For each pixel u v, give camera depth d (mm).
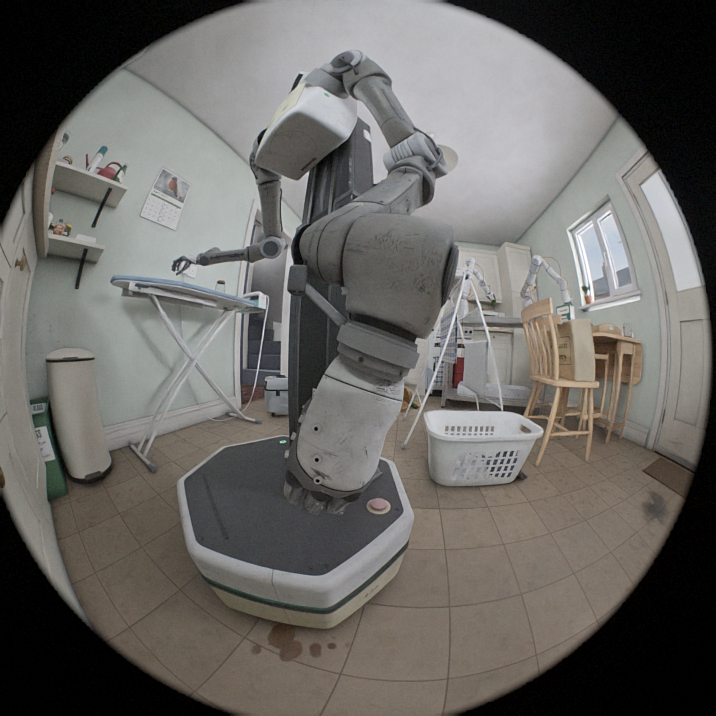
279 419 1560
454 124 783
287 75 440
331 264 153
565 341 701
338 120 281
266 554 207
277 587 161
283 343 2618
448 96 523
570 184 704
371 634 165
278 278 3700
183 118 484
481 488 653
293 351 513
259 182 550
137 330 802
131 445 673
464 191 1613
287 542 239
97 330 543
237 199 1383
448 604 209
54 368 230
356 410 140
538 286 1907
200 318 1283
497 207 1683
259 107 696
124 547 183
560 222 1129
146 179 546
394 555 282
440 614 187
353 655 112
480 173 1256
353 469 132
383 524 290
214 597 197
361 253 130
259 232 3184
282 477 429
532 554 249
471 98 462
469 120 685
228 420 1409
